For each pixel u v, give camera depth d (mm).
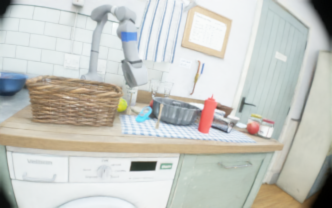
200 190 736
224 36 1216
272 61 1480
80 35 906
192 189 716
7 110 523
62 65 918
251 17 1270
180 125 789
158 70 1121
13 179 444
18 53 814
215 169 730
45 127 480
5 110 518
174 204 694
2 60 789
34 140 414
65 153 481
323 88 1571
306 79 1759
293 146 1844
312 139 1636
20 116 507
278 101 1660
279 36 1435
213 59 1251
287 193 1793
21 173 444
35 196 480
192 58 1190
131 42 662
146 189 619
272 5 1317
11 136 389
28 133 419
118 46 994
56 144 437
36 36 827
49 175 476
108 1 914
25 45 817
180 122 753
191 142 613
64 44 890
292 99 1741
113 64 1012
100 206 529
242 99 1459
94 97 533
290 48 1530
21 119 488
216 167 729
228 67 1318
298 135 1804
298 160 1754
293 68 1621
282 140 1848
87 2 878
